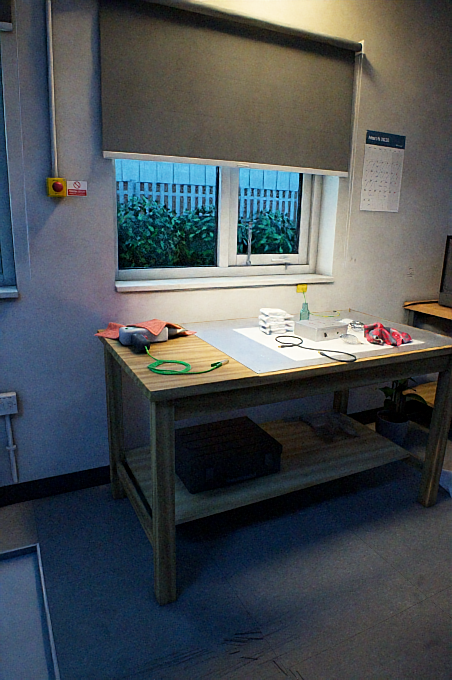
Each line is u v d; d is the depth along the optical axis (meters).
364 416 2.888
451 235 2.594
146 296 2.053
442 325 3.020
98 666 1.274
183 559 1.715
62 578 1.598
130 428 2.179
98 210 1.868
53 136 1.704
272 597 1.546
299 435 2.273
